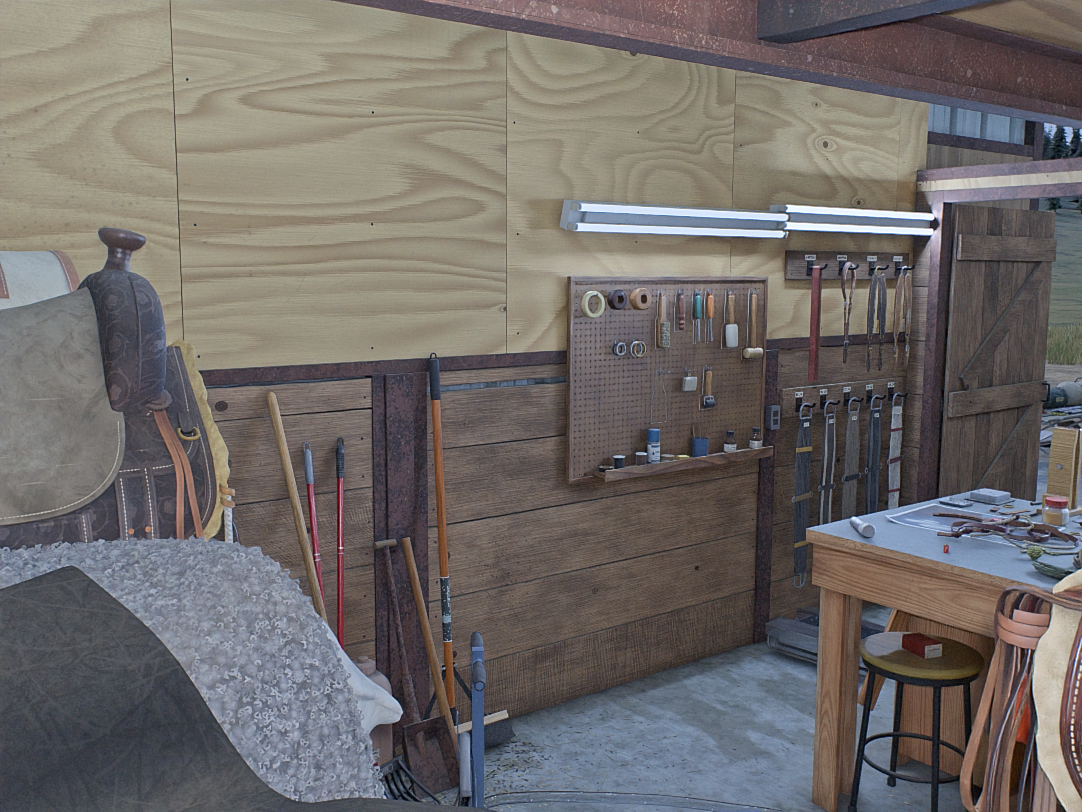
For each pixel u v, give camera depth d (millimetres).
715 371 4648
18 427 1502
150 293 1630
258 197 3335
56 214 2984
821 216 4879
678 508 4648
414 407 3763
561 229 4083
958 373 5554
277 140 3352
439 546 3811
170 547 1261
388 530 3745
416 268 3711
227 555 1216
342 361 3576
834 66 1234
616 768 3790
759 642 5069
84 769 962
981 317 5644
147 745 997
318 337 3512
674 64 4346
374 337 3640
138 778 981
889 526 3462
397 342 3697
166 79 3126
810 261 4973
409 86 3616
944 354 5789
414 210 3681
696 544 4751
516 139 3909
